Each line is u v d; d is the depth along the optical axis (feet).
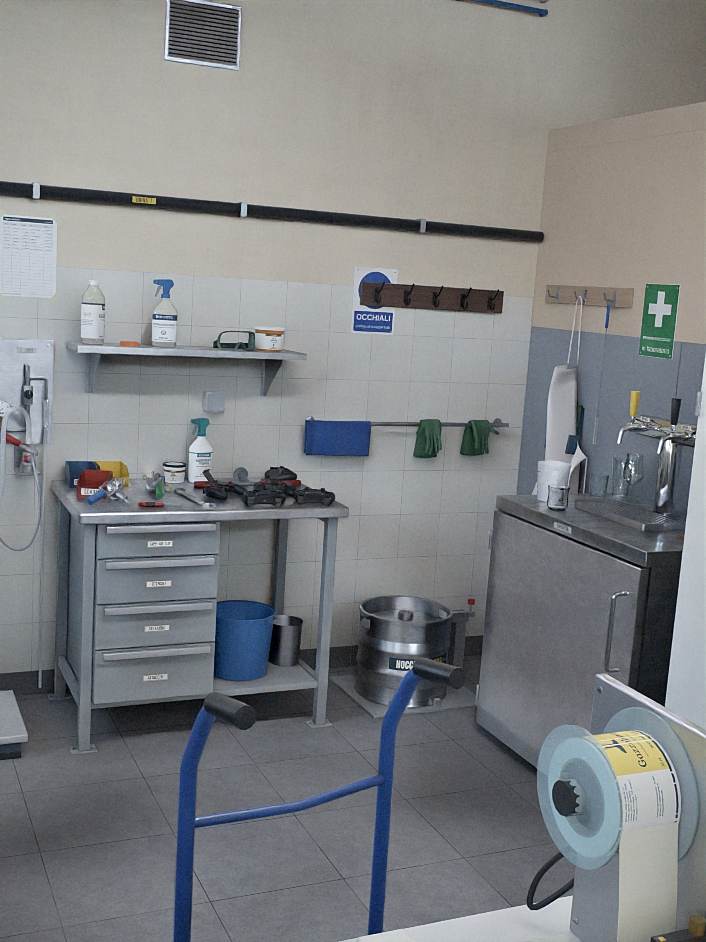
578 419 15.334
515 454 16.824
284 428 15.238
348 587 16.069
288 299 14.936
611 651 11.529
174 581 12.850
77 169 13.554
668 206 13.697
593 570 11.805
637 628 11.205
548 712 12.603
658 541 11.576
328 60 14.583
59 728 13.456
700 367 13.192
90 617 12.590
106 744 13.086
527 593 12.987
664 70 16.700
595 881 4.258
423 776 12.772
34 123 13.265
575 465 15.007
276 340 14.355
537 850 11.226
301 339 15.111
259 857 10.741
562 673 12.344
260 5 14.101
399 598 15.782
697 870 3.734
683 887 3.798
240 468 14.654
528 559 12.962
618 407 14.633
